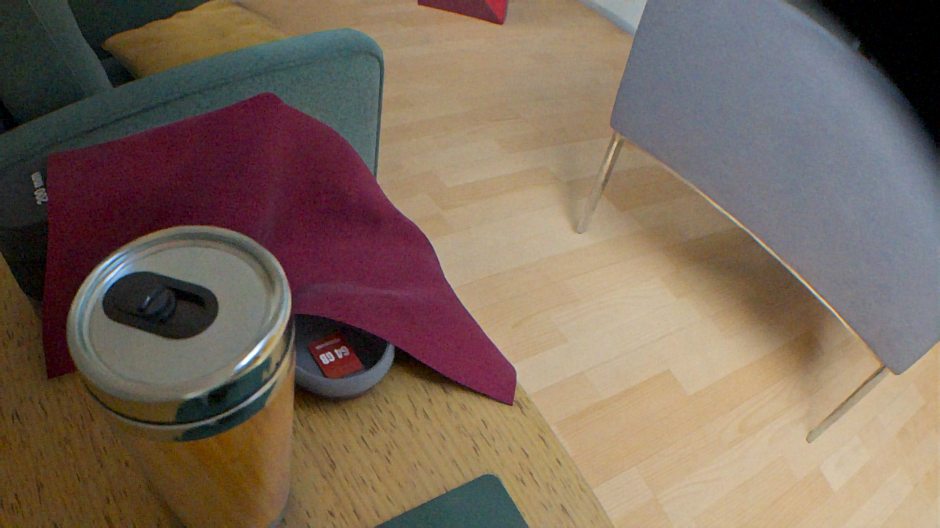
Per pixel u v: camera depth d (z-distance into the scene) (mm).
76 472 391
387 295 404
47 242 327
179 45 682
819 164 634
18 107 499
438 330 401
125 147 329
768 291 1176
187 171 354
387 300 399
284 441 287
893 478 1008
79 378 415
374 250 449
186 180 359
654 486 1003
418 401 404
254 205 371
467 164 1284
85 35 793
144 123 514
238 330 220
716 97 705
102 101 496
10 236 321
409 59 1468
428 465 389
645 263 1184
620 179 1287
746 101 665
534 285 1152
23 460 395
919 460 1025
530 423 399
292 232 428
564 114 1383
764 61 584
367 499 382
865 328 751
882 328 718
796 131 629
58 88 503
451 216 1217
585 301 1140
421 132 1328
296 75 535
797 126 621
